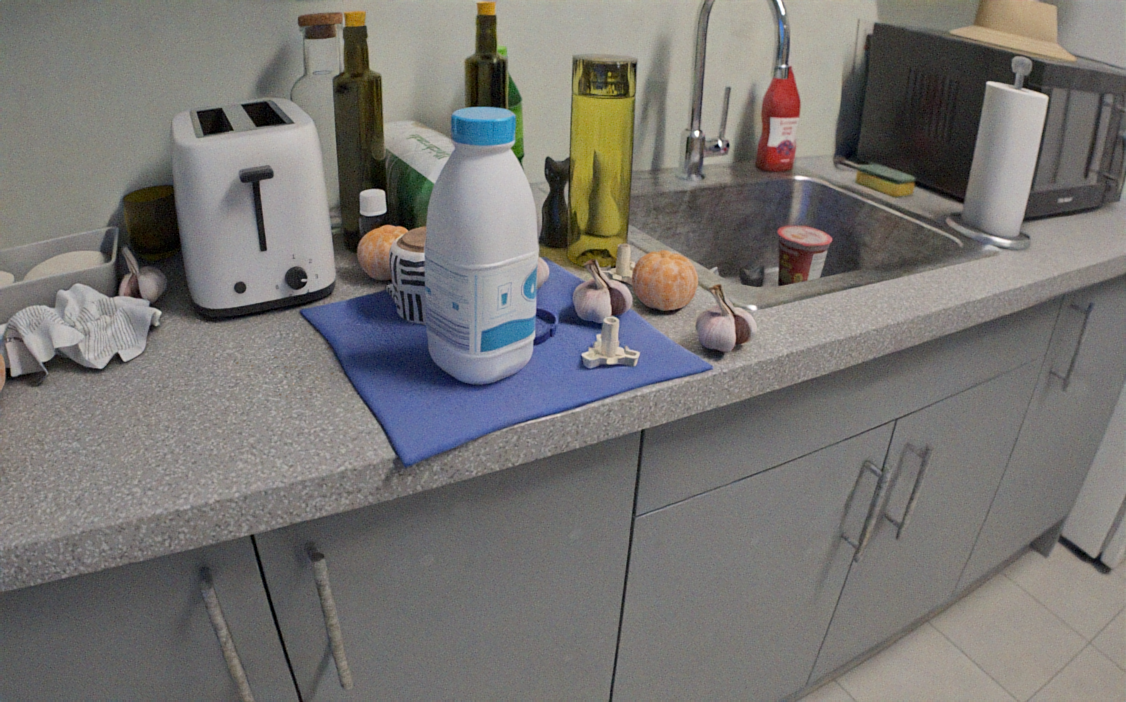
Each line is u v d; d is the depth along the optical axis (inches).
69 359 27.72
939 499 45.77
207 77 37.06
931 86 48.77
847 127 59.23
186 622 23.95
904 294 34.64
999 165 40.21
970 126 46.70
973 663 56.47
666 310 31.82
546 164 36.84
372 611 27.51
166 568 22.73
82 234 35.20
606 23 46.03
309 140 29.66
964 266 38.40
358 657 28.27
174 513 20.34
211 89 37.45
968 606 62.40
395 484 23.44
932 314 33.08
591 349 28.00
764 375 29.11
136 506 20.29
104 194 37.06
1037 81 41.00
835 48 55.07
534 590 30.99
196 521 20.78
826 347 30.21
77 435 23.19
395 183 37.32
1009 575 65.47
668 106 50.80
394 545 26.58
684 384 27.26
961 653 57.60
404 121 42.29
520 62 44.77
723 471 33.15
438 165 34.20
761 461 34.16
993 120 39.71
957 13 59.62
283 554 24.59
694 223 49.75
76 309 30.48
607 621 34.30
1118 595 61.33
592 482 29.64
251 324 30.60
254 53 37.65
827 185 51.11
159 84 36.01
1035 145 39.26
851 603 46.16
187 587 23.39
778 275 50.64
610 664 36.14
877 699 54.26
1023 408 46.75
